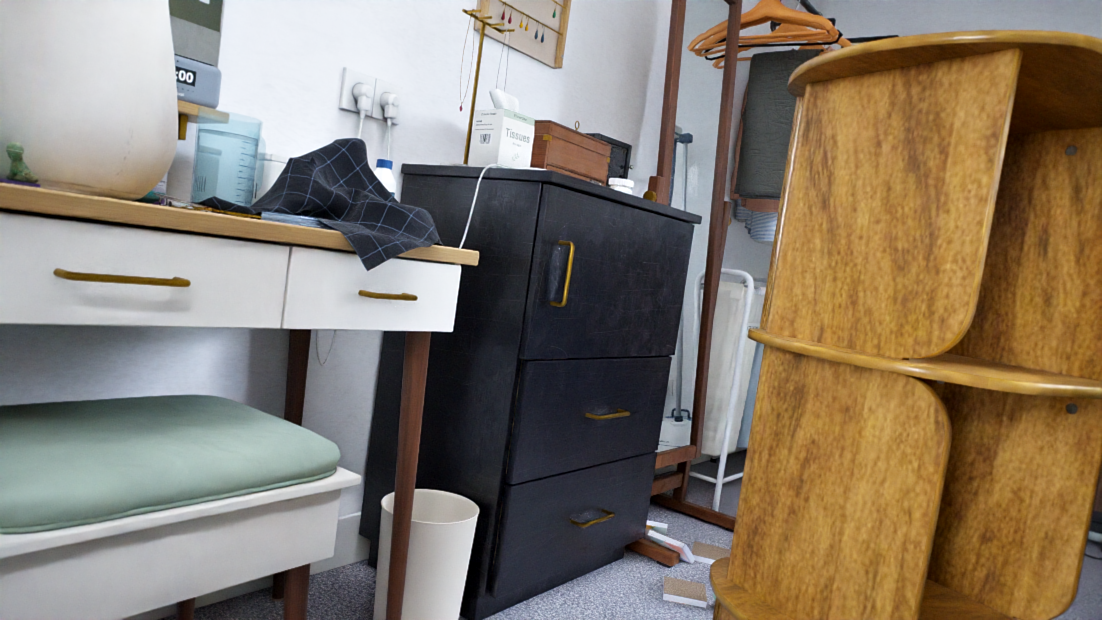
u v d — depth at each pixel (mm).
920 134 831
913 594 793
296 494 950
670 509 2464
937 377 765
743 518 1007
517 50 1899
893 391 832
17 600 726
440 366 1571
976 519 1079
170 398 1095
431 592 1366
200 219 861
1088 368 972
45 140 779
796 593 922
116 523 771
